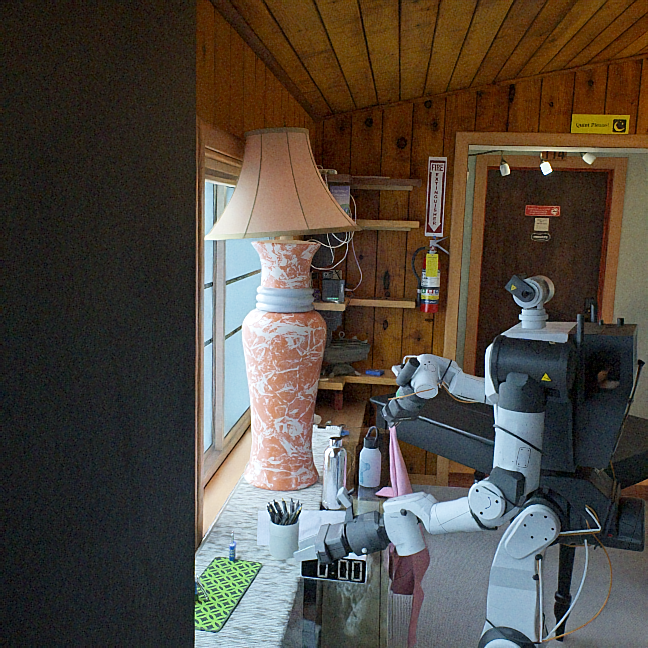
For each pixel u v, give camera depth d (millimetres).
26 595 81
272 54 2524
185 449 141
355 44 2582
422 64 3119
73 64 86
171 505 133
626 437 2960
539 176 5288
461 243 4056
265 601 1557
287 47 2467
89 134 91
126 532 111
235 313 2711
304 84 3113
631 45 3510
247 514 2007
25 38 75
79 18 87
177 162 127
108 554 104
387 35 2534
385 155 4043
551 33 2954
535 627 1583
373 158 4053
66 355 88
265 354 2119
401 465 2120
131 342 109
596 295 5370
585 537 1504
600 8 2678
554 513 1501
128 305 107
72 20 85
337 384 3838
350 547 1559
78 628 95
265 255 2132
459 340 5444
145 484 118
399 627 2785
